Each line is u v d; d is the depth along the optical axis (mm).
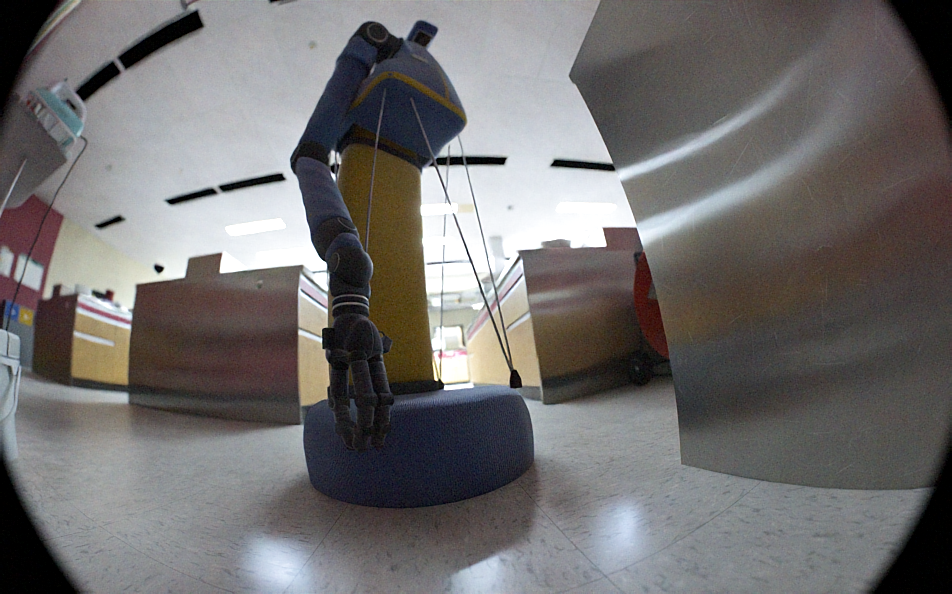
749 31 173
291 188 3464
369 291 486
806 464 156
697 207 347
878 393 89
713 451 307
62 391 638
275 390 1352
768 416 228
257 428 1100
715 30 220
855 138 101
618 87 465
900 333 73
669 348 426
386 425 382
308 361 1573
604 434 698
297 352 1438
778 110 183
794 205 196
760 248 251
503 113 2867
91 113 1014
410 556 251
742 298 283
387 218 894
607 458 510
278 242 4744
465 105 2714
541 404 1568
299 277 1563
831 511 85
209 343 1353
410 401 494
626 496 328
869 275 112
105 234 2757
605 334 1694
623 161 504
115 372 1548
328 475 430
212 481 381
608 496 344
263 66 1749
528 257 1782
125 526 115
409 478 408
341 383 423
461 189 4167
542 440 771
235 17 1210
